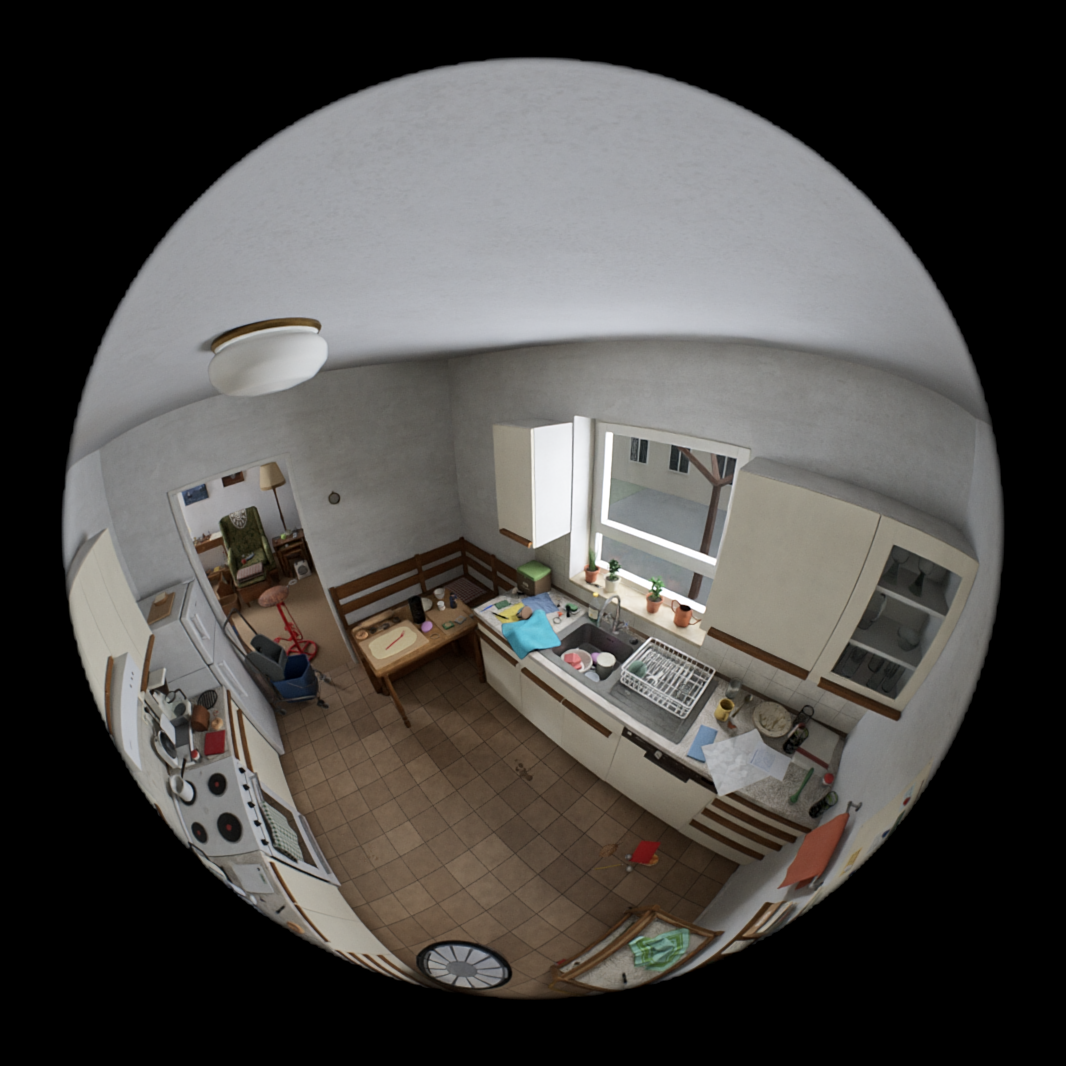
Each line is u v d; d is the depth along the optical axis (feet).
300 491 7.015
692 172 0.489
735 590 3.735
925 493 2.199
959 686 0.841
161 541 4.613
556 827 5.238
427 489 9.564
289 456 6.546
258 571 11.376
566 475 6.564
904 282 0.422
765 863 2.765
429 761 6.644
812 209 0.416
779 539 3.156
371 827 4.874
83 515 1.902
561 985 1.471
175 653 3.807
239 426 5.505
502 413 7.647
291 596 12.373
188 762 2.698
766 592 3.418
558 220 0.929
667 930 1.899
